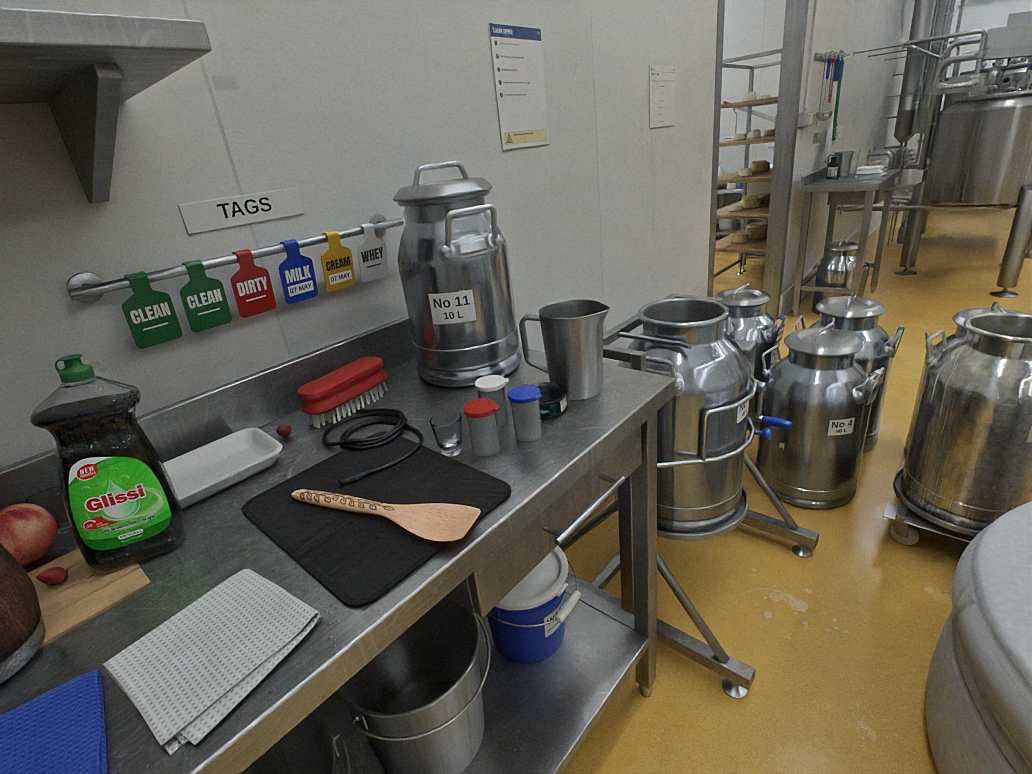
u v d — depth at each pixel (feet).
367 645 1.752
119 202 2.706
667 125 6.764
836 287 11.691
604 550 6.050
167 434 2.882
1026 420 4.514
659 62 6.355
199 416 2.989
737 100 19.441
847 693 4.242
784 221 11.403
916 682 4.254
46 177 2.476
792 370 5.984
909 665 4.391
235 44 2.960
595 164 5.771
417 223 3.178
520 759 3.338
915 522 5.385
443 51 4.013
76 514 2.019
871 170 10.925
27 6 2.315
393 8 3.637
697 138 7.502
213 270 3.105
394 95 3.775
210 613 1.843
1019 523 3.683
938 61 17.201
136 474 2.091
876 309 6.577
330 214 3.587
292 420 3.310
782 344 10.907
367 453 2.792
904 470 5.693
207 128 2.939
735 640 4.803
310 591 1.936
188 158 2.899
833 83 11.753
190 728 1.463
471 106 4.321
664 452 4.478
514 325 3.558
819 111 11.197
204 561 2.157
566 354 2.993
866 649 4.569
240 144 3.082
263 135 3.167
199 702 1.525
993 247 15.876
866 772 3.715
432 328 3.319
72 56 1.718
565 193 5.473
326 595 1.909
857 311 6.580
